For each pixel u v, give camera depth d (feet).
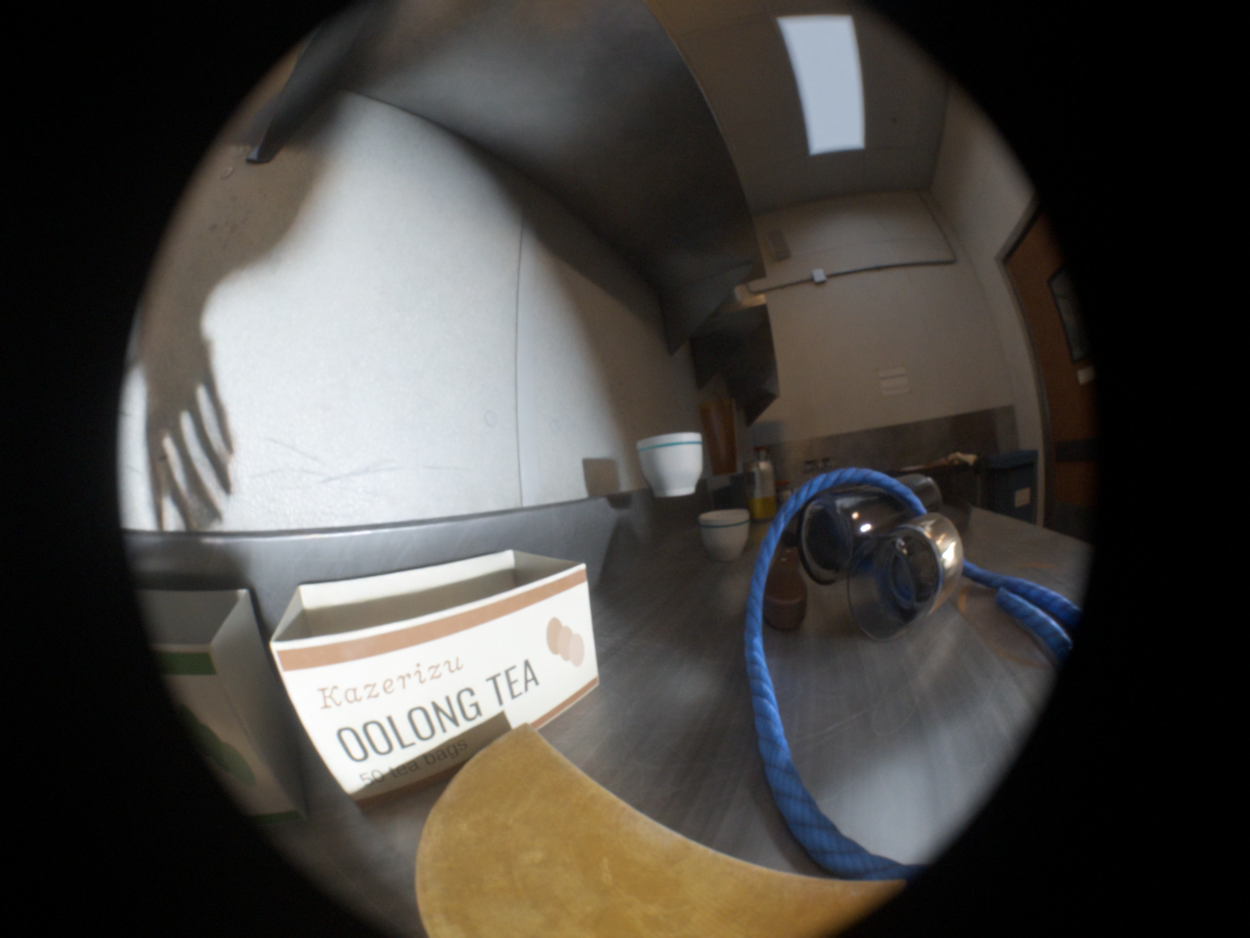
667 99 0.628
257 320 0.239
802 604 0.513
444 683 0.246
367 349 0.524
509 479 0.890
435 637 0.255
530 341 1.008
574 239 1.327
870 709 0.197
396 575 0.401
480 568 0.551
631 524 1.260
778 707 0.300
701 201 1.255
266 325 0.266
